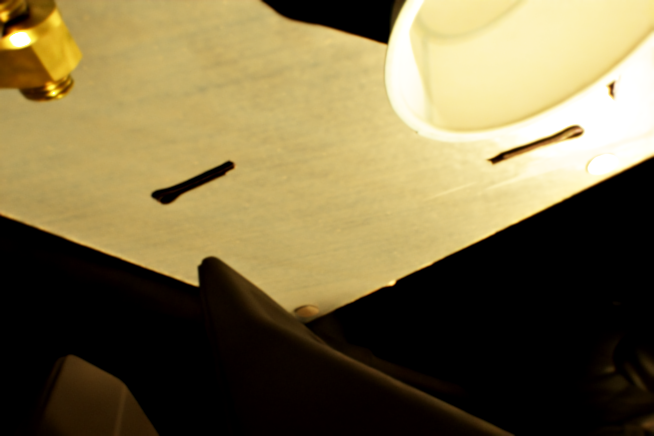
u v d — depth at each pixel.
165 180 0.185
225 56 0.148
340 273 0.248
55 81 0.127
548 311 1.654
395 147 0.185
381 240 0.230
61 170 0.176
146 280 0.509
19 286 1.481
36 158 0.170
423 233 0.229
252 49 0.147
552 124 0.184
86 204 0.191
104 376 0.082
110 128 0.164
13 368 1.120
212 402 1.935
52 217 0.194
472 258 1.427
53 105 0.155
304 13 0.140
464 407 0.894
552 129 0.186
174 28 0.140
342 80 0.159
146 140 0.170
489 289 1.366
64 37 0.119
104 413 0.074
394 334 2.064
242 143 0.176
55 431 0.065
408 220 0.220
